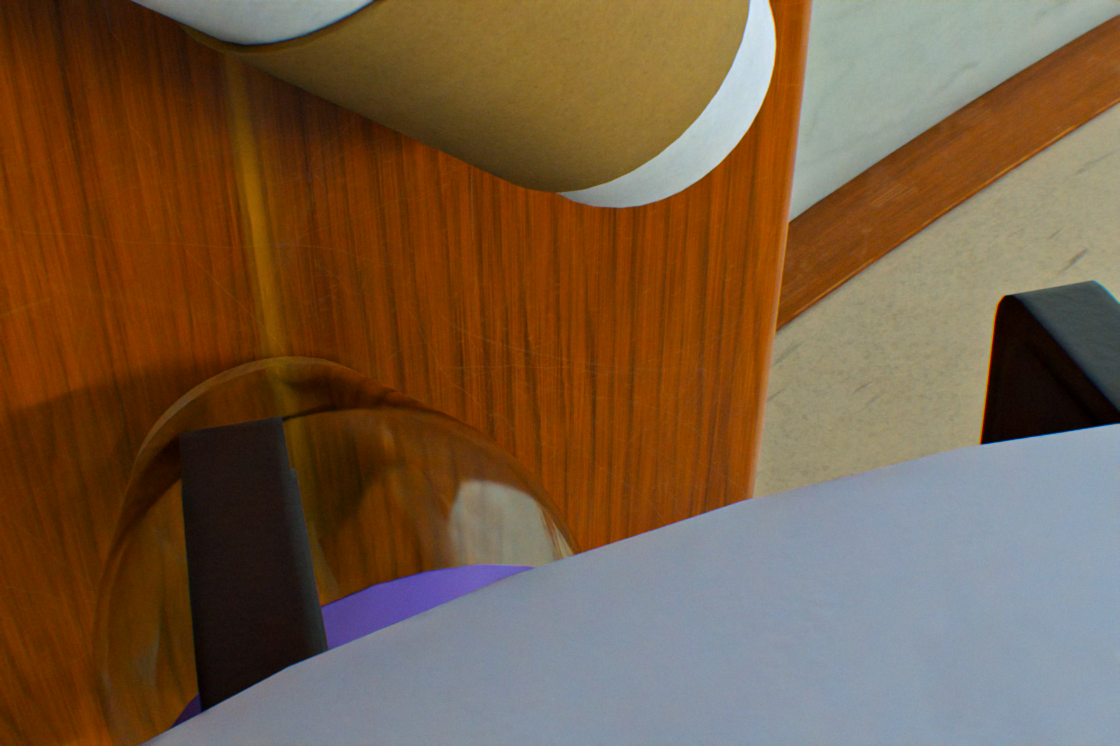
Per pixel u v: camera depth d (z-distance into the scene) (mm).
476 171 276
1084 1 1596
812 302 1556
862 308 1534
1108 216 1482
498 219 284
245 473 60
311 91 199
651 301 313
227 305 272
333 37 178
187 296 268
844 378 1499
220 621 53
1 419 268
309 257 273
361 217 272
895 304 1520
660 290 312
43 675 311
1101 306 66
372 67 186
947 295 1502
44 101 234
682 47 205
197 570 55
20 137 236
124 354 270
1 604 295
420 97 194
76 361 267
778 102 293
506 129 204
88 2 227
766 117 294
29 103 234
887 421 1454
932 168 1587
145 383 276
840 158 1596
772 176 305
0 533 284
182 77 241
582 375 318
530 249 292
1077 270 1460
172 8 176
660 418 336
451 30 182
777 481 1473
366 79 189
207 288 268
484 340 302
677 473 350
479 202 280
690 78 210
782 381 1529
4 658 304
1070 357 63
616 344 316
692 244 308
